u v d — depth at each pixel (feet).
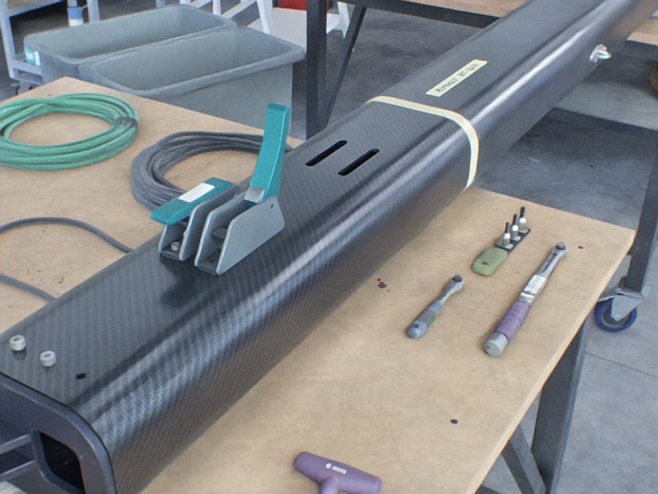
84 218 4.473
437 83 4.813
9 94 14.052
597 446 7.404
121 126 5.263
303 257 3.315
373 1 8.622
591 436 7.507
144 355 2.738
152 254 3.241
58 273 4.030
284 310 3.187
